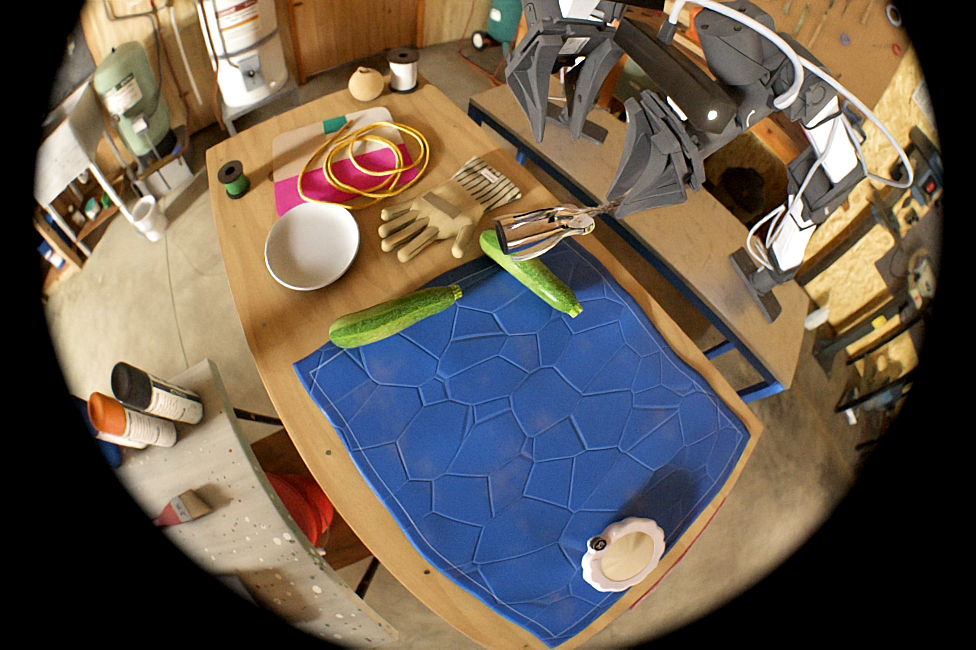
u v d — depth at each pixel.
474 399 0.408
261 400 0.971
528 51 0.276
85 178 0.908
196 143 1.690
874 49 0.726
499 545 0.280
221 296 1.178
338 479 0.308
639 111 0.266
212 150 0.596
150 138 1.155
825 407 1.119
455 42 2.821
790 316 0.568
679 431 0.396
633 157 0.310
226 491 0.292
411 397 0.398
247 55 1.327
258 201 0.539
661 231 0.663
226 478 0.308
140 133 1.032
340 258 0.496
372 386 0.397
